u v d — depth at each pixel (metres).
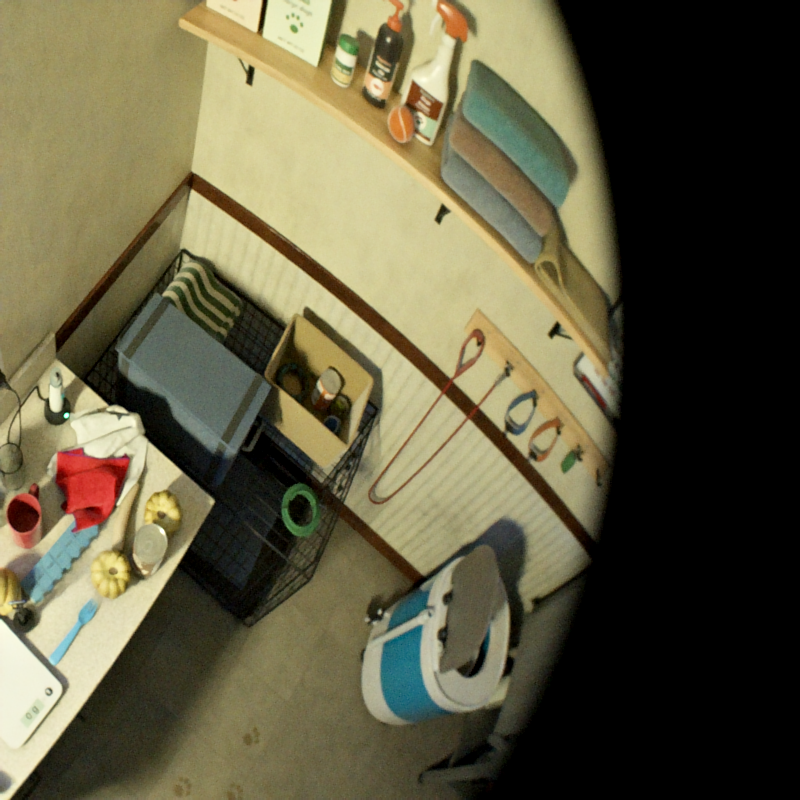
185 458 1.526
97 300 1.532
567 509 1.002
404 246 1.234
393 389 1.513
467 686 1.131
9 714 1.002
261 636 1.854
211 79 1.458
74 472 1.277
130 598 1.138
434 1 0.733
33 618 1.109
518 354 1.020
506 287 0.994
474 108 0.703
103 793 1.601
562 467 0.947
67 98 0.993
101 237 1.396
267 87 1.328
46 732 0.995
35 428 1.357
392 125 0.893
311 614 1.870
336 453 1.402
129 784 1.612
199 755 1.645
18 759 0.965
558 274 0.684
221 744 1.657
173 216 1.781
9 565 1.188
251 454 2.226
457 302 1.159
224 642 1.860
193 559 2.021
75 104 1.024
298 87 1.002
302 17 0.992
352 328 1.540
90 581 1.163
